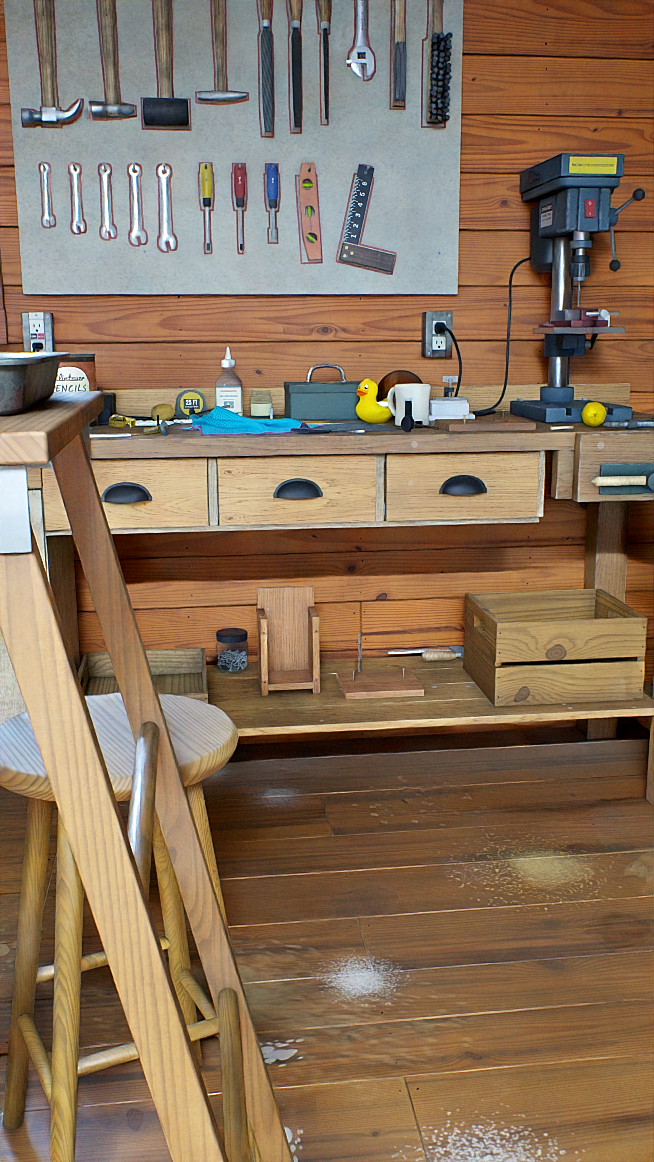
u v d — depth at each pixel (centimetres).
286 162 266.4
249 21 258.3
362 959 197.8
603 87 275.4
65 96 256.7
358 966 195.6
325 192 269.1
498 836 245.8
